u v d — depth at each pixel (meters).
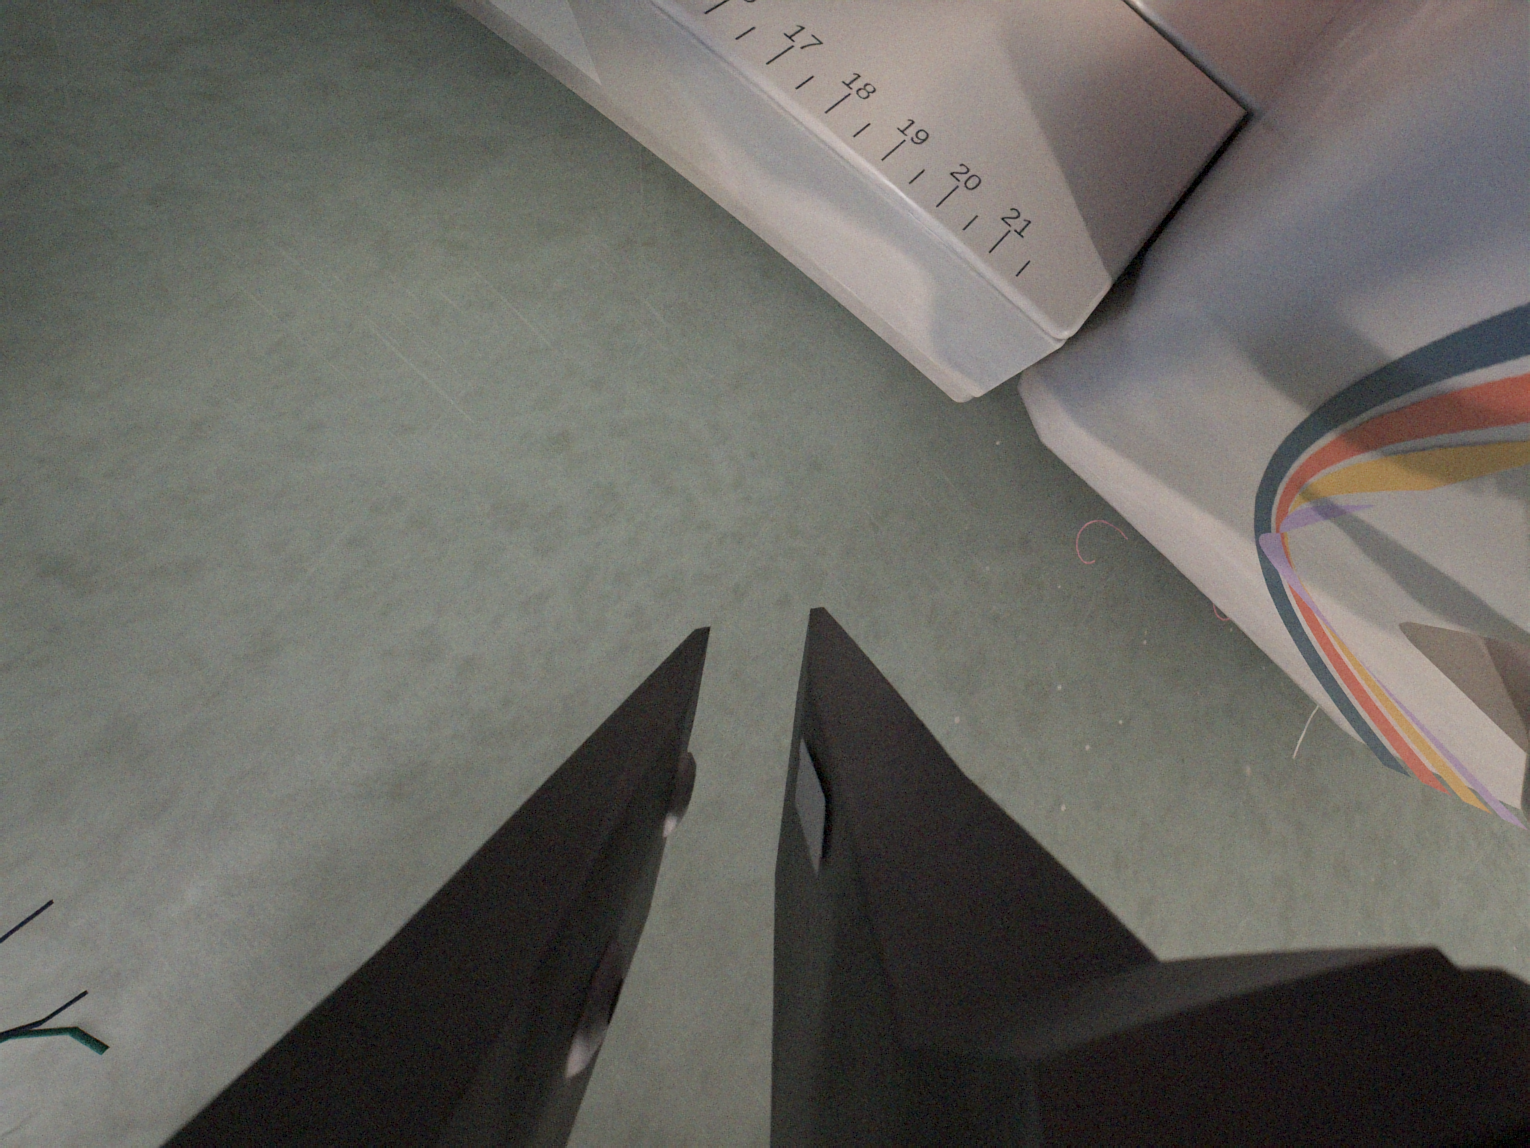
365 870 0.139
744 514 0.168
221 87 0.168
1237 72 0.144
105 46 0.166
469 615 0.151
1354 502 0.102
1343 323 0.079
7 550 0.141
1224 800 0.181
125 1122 0.129
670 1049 0.143
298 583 0.147
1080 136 0.126
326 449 0.153
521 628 0.152
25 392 0.147
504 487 0.158
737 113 0.125
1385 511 0.098
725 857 0.151
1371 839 0.189
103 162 0.159
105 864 0.134
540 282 0.171
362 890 0.139
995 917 0.063
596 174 0.182
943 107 0.119
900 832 0.070
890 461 0.180
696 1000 0.146
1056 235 0.118
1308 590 0.132
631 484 0.164
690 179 0.169
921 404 0.186
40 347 0.149
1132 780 0.176
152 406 0.150
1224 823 0.180
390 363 0.160
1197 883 0.174
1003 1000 0.058
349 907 0.138
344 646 0.146
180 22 0.170
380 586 0.149
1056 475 0.191
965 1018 0.057
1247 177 0.100
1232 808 0.181
